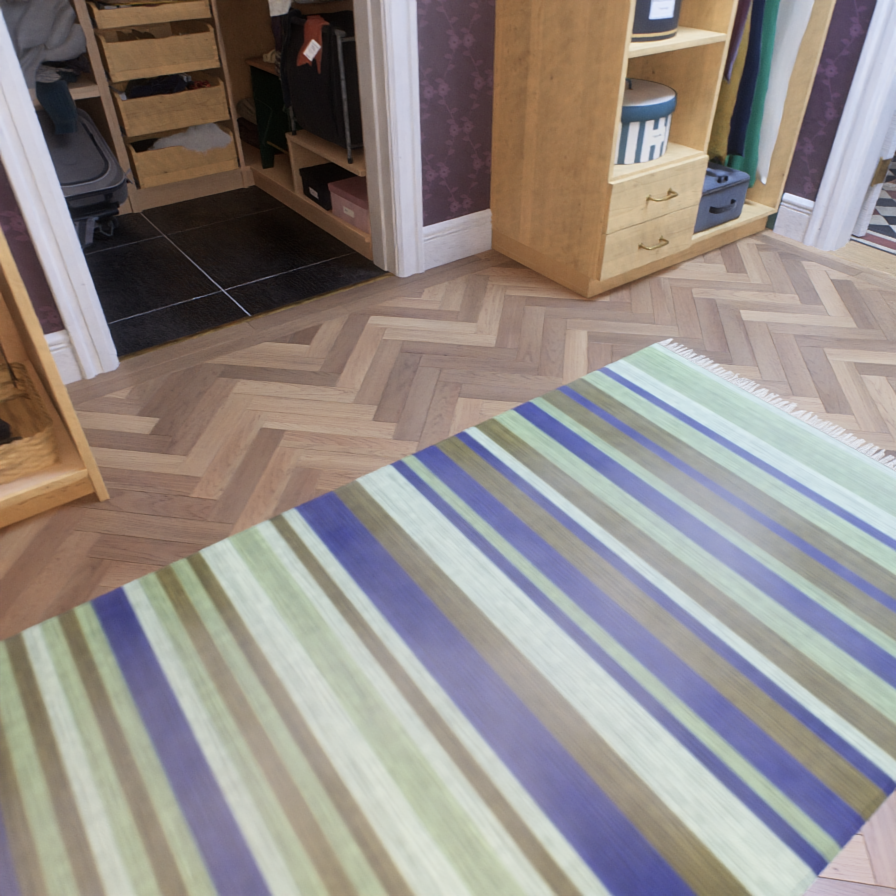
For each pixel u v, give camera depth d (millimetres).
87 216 2798
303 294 2479
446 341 2228
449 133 2413
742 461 1765
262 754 1189
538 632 1375
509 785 1146
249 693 1277
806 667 1311
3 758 1185
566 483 1706
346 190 2666
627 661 1324
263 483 1720
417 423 1901
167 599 1442
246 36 3471
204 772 1165
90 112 3027
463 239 2659
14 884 1037
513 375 2078
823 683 1285
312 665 1321
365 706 1256
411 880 1039
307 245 2801
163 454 1807
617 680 1293
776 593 1445
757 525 1594
